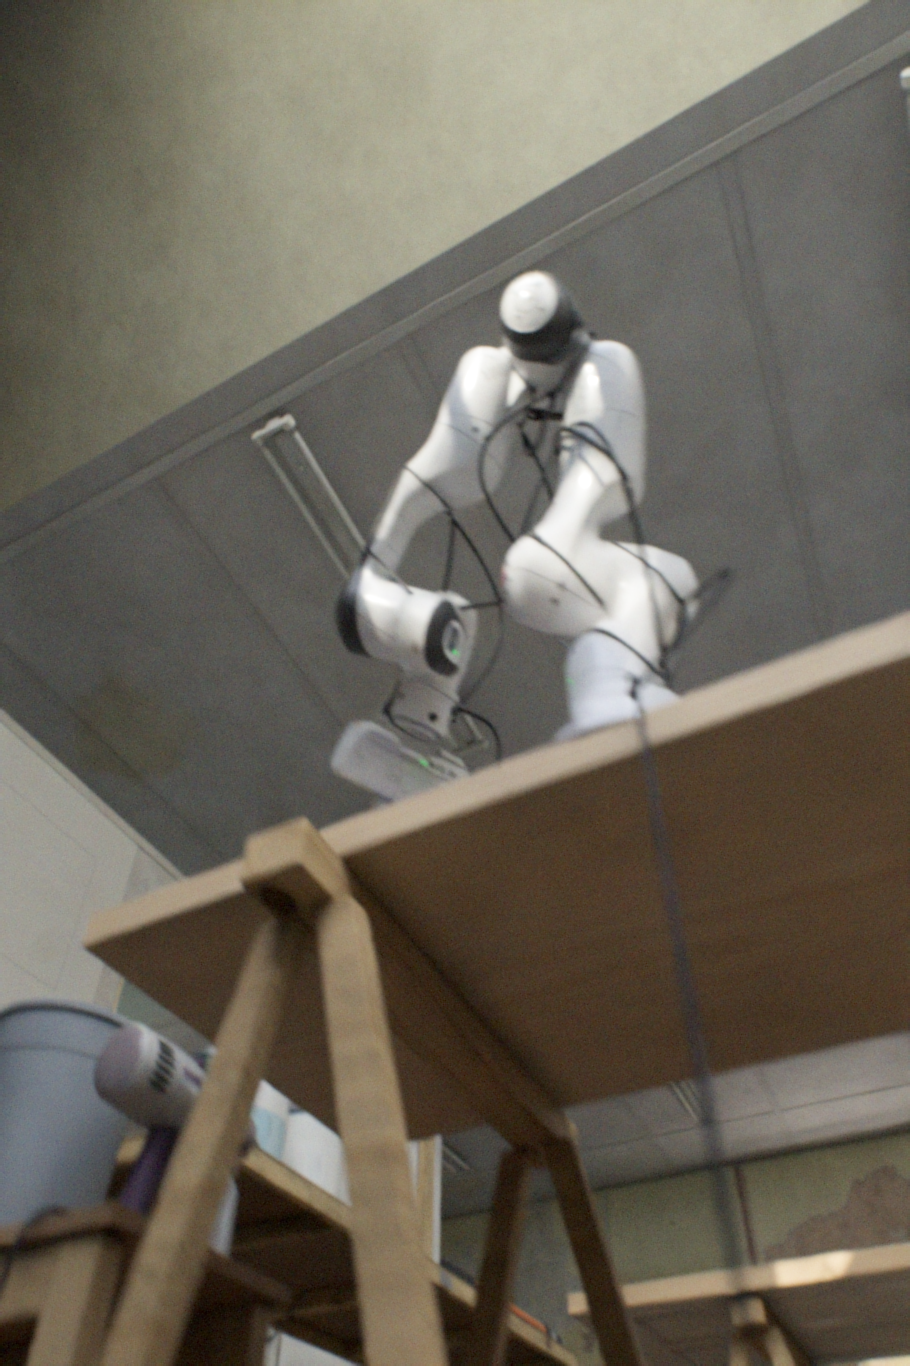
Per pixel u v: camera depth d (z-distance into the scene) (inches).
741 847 31.94
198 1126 27.90
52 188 126.62
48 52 122.18
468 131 111.34
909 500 140.49
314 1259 74.86
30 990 117.49
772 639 159.55
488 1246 43.61
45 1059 47.81
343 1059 26.79
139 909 35.83
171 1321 25.17
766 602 153.95
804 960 37.13
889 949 36.58
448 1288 76.72
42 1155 45.29
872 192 110.95
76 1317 34.09
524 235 114.16
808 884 33.49
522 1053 42.73
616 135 107.36
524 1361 100.51
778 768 29.12
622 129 107.05
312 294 120.97
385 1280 22.26
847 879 33.28
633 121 106.56
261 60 115.49
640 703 27.13
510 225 113.35
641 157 108.28
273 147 117.69
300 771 182.76
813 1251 300.74
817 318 121.36
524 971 37.64
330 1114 47.41
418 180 114.16
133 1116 43.49
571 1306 76.09
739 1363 70.85
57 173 125.91
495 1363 40.78
